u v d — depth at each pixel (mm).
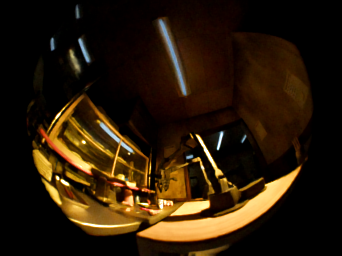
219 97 1478
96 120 604
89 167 352
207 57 1030
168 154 1352
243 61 792
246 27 541
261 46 361
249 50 575
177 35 838
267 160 583
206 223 96
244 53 692
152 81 1264
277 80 351
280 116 403
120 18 556
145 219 184
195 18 650
